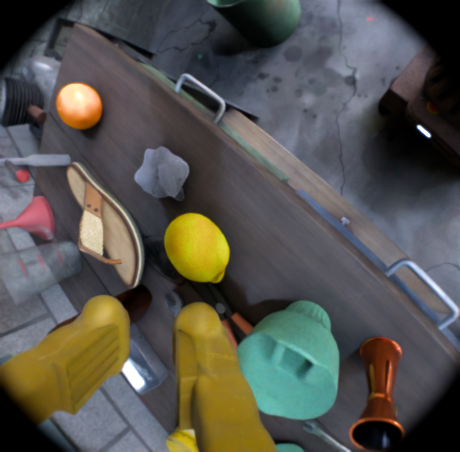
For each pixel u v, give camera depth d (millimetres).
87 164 452
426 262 883
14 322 531
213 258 274
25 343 515
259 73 1062
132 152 380
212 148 305
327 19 866
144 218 398
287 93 1022
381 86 837
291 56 974
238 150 294
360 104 890
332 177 1006
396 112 759
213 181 314
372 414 163
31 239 716
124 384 583
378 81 838
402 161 860
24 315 558
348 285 255
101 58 376
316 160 1024
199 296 371
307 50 938
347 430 288
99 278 520
